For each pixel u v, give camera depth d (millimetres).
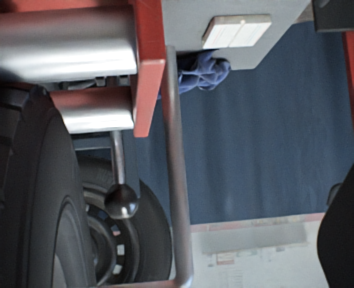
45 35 362
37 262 286
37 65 367
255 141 3250
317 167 3245
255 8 594
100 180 2057
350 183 99
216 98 3234
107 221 2081
